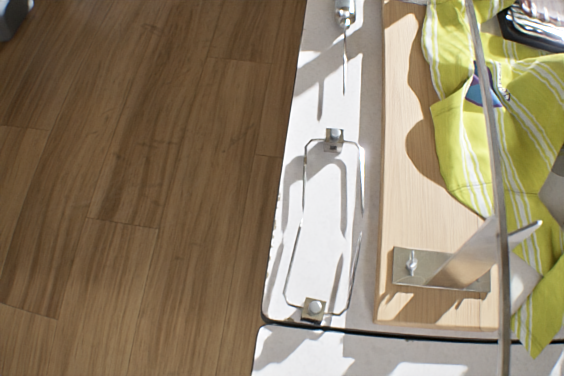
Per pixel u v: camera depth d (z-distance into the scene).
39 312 1.211
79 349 1.172
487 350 0.503
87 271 1.279
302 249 0.556
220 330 1.224
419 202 0.569
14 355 1.142
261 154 1.482
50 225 1.338
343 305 0.526
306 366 0.493
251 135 1.514
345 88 0.648
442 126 0.598
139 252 1.315
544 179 0.586
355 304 0.527
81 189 1.400
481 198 0.572
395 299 0.511
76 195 1.390
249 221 1.375
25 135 1.486
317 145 0.625
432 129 0.621
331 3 0.759
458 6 0.726
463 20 0.695
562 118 0.567
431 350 0.503
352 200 0.589
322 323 0.516
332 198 0.589
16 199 1.372
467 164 0.594
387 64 0.672
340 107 0.656
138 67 1.635
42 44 1.691
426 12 0.723
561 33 0.772
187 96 1.579
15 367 1.125
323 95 0.664
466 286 0.502
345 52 0.680
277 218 0.574
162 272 1.291
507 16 0.776
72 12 1.778
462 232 0.552
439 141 0.597
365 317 0.520
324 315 0.508
